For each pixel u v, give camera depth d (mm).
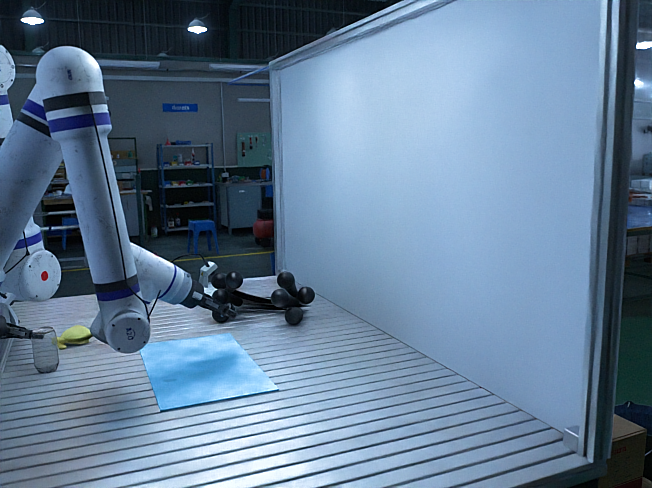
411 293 1747
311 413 1339
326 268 2337
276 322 2055
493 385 1422
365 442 1201
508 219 1327
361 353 1728
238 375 1564
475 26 1378
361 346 1789
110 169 1292
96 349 1804
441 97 1528
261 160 11006
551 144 1189
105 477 1089
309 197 2446
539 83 1205
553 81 1170
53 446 1201
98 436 1243
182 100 10305
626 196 1034
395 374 1562
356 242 2066
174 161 10244
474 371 1489
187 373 1583
